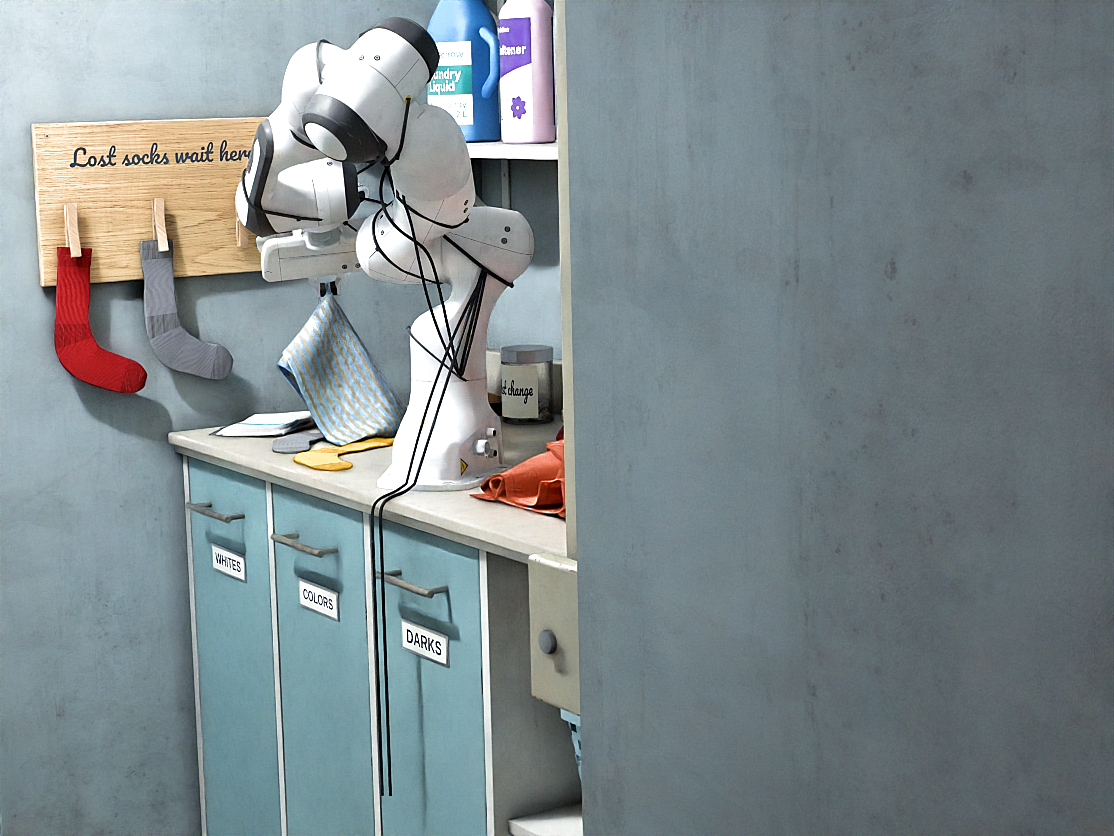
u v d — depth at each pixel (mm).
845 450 1218
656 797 1417
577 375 1445
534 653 1558
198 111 3494
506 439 3373
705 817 1372
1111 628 1060
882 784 1221
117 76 3410
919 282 1152
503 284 3023
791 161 1232
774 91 1238
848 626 1232
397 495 2904
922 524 1170
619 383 1403
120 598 3516
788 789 1295
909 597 1185
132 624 3534
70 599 3467
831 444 1228
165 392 3519
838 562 1234
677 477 1359
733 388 1301
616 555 1427
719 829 1360
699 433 1335
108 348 3454
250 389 3605
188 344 3500
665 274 1348
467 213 2913
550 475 2866
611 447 1419
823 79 1201
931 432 1156
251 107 3546
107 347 3453
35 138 3330
